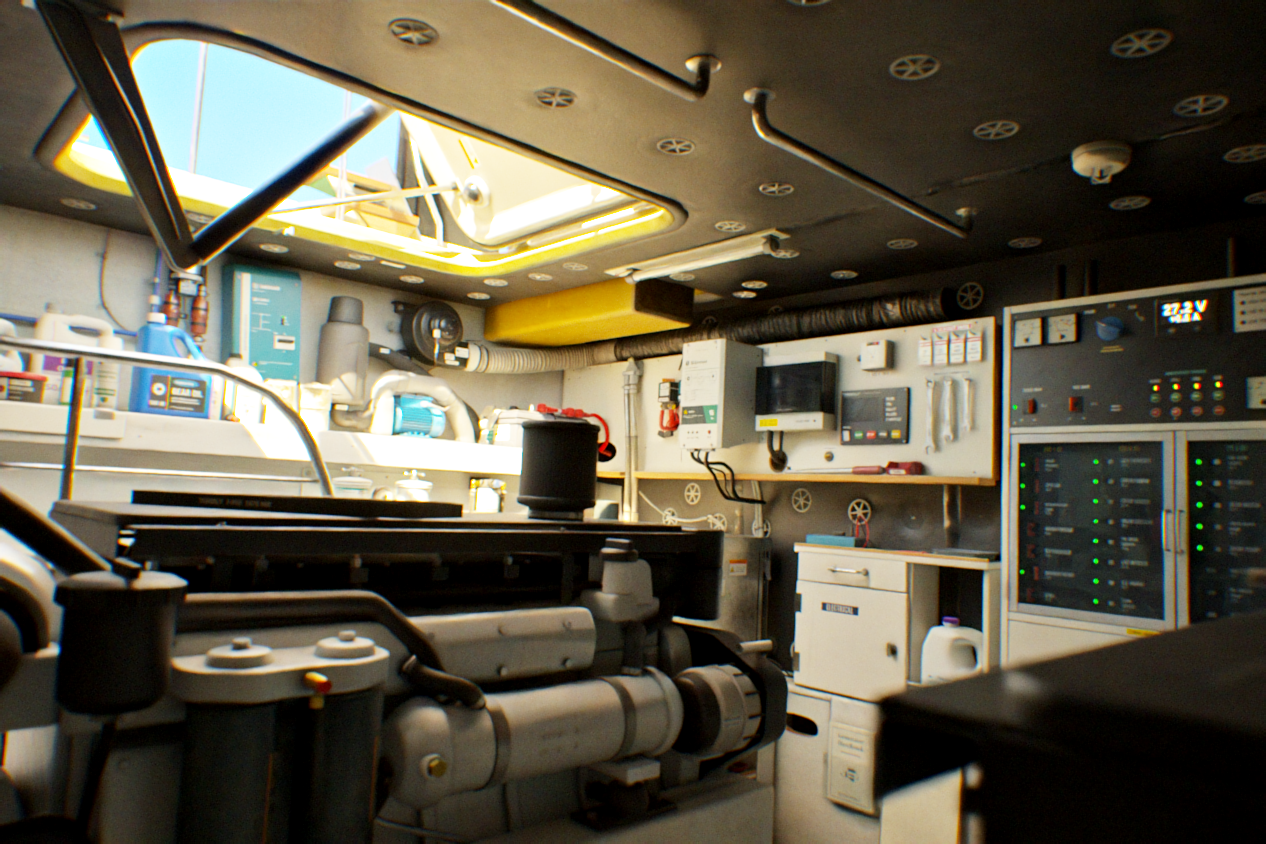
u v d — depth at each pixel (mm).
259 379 2721
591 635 1537
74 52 1361
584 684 1476
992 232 2248
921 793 2309
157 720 1072
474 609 1476
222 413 2662
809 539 2723
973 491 2484
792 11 1295
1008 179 1891
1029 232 2233
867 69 1450
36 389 2196
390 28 1397
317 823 1092
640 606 1754
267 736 1045
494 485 3036
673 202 2143
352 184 3436
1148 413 2031
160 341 2407
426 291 3248
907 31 1329
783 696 1721
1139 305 2069
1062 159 1764
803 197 2065
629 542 1608
